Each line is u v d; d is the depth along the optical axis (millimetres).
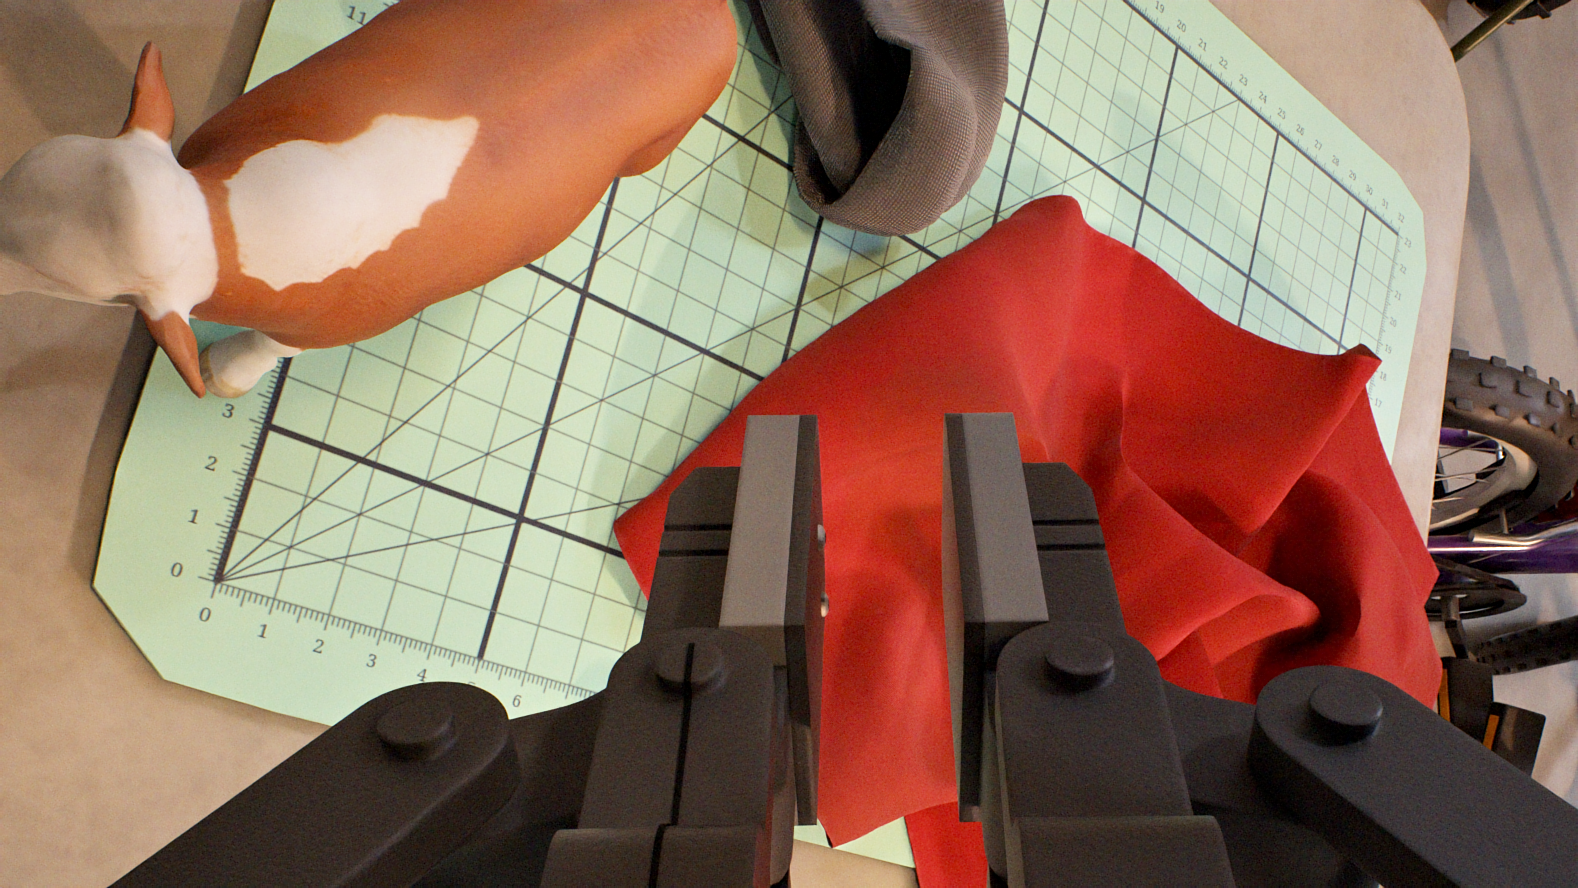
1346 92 467
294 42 257
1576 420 1060
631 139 229
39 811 236
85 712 240
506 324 283
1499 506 1227
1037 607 111
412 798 92
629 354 300
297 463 258
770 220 322
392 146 197
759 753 96
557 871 80
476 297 279
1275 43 443
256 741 257
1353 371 394
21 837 235
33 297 234
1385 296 479
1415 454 498
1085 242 383
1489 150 1916
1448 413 995
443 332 275
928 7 320
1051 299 353
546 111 215
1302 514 429
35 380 235
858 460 313
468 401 278
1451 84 508
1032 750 96
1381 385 479
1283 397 400
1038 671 103
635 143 231
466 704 99
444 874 97
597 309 296
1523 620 1999
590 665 296
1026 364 345
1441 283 506
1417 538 496
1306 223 450
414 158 199
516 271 284
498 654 283
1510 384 1003
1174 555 361
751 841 82
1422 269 493
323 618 262
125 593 241
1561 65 2037
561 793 100
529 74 212
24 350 233
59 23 236
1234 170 427
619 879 80
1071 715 99
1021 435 322
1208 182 419
